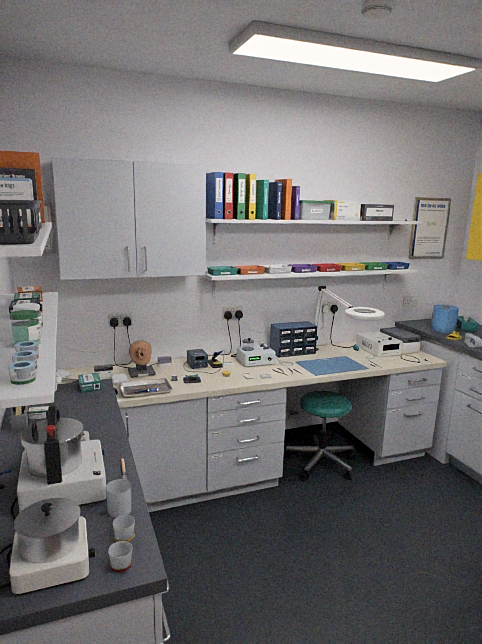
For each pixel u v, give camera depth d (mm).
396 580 2284
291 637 1970
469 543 2547
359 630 2010
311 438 3655
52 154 2576
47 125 2533
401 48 2097
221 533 2582
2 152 1778
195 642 1938
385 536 2587
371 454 3440
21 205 949
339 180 3225
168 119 2741
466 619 2075
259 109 2913
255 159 2982
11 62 2408
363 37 2010
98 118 2612
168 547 2468
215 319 3155
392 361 3157
